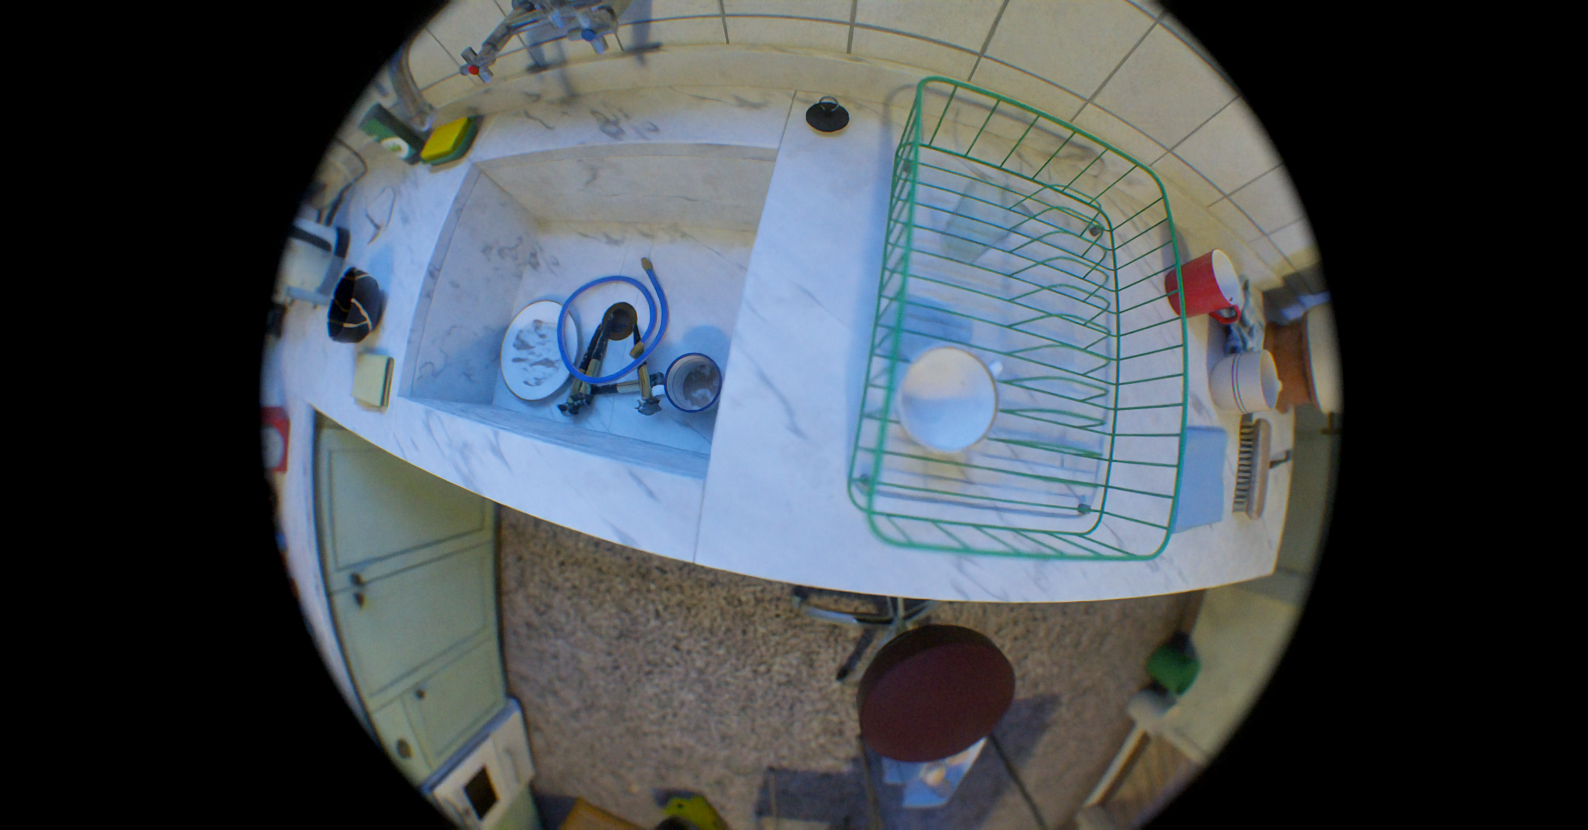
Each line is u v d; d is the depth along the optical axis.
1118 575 0.344
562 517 0.345
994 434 0.353
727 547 0.345
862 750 1.067
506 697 1.107
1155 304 0.365
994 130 0.367
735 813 1.125
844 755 1.155
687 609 1.192
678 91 0.376
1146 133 0.272
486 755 0.783
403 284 0.360
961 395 0.322
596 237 0.589
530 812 0.942
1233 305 0.272
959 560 0.346
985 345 0.358
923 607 1.053
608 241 0.588
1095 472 0.352
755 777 1.144
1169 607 1.191
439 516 0.834
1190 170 0.280
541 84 0.340
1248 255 0.324
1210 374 0.357
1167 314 0.364
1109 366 0.359
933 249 0.364
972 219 0.350
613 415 0.571
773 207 0.365
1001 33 0.237
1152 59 0.172
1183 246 0.372
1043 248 0.366
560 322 0.546
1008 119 0.341
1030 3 0.187
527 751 1.058
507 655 1.163
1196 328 0.364
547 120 0.375
